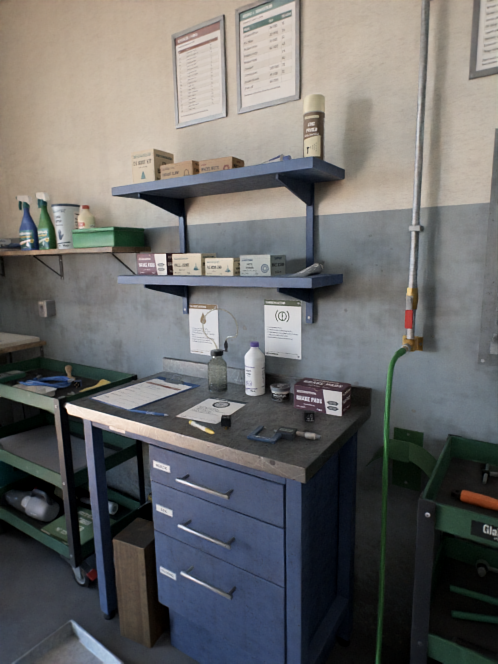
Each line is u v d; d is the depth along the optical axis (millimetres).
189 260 1521
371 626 1554
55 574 1915
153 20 1662
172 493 1345
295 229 1473
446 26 1144
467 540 1322
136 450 1999
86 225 1908
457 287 1227
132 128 1808
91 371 2132
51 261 2264
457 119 1163
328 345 1474
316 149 1270
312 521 1273
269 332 1593
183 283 1457
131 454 1983
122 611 1569
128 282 1603
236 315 1666
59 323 2312
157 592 1554
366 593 1544
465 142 1161
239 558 1231
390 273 1323
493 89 1109
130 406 1450
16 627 1642
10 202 2386
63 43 1955
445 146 1189
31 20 2051
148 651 1530
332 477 1385
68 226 1948
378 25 1233
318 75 1349
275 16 1390
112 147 1889
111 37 1792
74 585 1847
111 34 1790
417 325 1304
